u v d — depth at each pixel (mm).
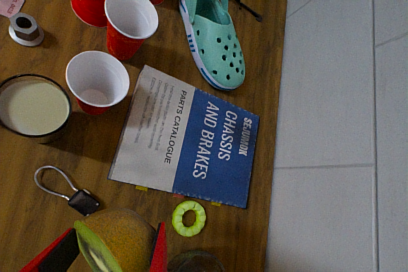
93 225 123
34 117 280
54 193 355
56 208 362
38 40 375
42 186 357
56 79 385
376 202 329
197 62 504
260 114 553
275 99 529
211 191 450
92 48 418
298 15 565
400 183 310
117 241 117
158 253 108
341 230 360
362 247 330
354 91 396
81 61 317
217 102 484
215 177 459
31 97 282
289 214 450
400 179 311
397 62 349
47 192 359
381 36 379
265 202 475
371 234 325
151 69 423
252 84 597
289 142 493
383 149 337
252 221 490
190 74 511
